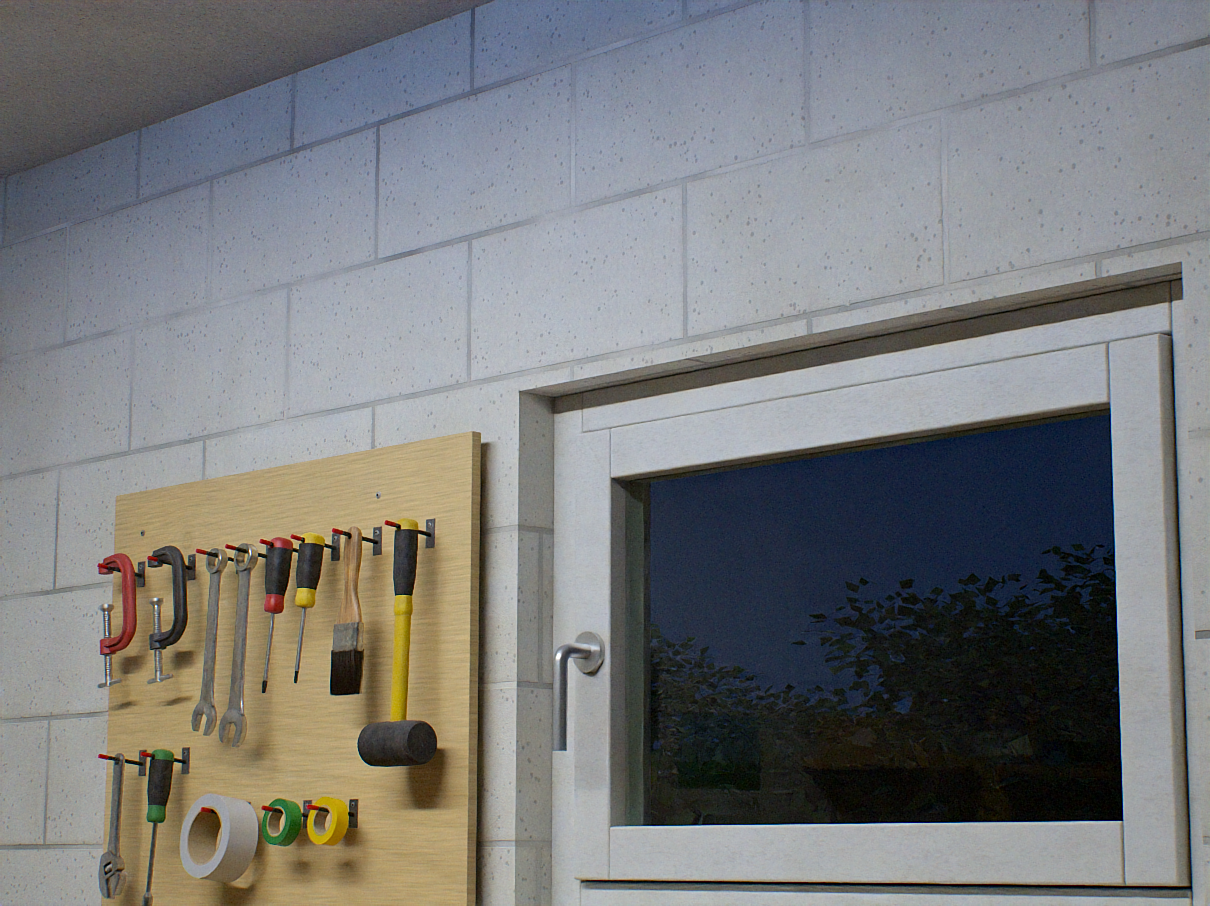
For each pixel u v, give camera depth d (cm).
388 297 348.9
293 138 369.4
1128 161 261.9
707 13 309.7
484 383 332.1
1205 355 252.5
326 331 358.3
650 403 317.7
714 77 307.5
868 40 290.0
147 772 371.5
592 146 322.1
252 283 372.7
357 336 353.0
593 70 323.6
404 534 326.4
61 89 379.4
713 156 306.1
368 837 333.0
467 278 337.1
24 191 423.3
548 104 329.2
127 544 382.2
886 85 287.2
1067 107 268.4
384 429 346.2
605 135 320.5
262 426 366.8
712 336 302.7
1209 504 250.2
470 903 317.9
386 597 336.0
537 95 331.0
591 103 323.2
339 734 339.9
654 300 310.6
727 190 303.7
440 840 322.5
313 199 364.2
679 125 311.0
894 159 285.1
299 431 360.2
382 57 356.1
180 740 366.4
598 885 314.6
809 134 295.0
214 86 377.6
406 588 325.4
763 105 300.9
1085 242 264.7
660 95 314.0
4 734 408.2
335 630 334.2
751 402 305.1
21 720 404.9
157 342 389.2
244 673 348.7
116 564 375.3
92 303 404.0
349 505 344.0
